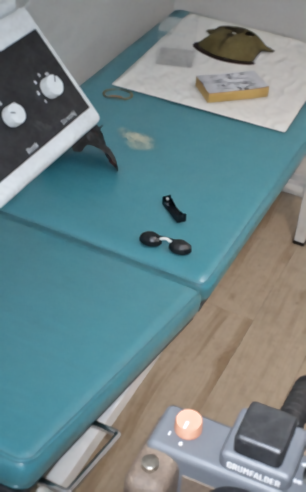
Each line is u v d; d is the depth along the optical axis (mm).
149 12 2704
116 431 1305
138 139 2069
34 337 1379
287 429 512
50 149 1104
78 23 2301
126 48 2632
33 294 1506
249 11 2759
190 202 1871
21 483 1125
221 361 2392
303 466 534
